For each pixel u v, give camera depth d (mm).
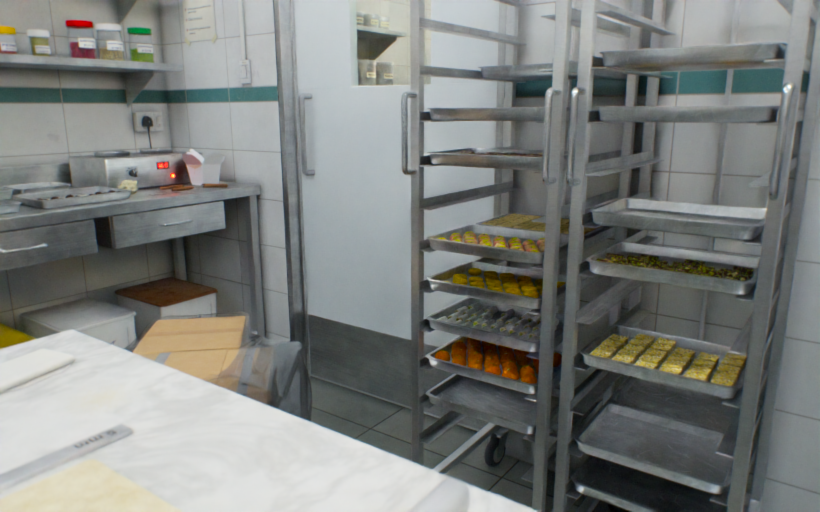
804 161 1455
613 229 1734
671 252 1436
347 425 2385
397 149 2285
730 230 1152
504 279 1623
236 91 2628
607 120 1249
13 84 2398
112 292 2836
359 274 2516
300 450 582
